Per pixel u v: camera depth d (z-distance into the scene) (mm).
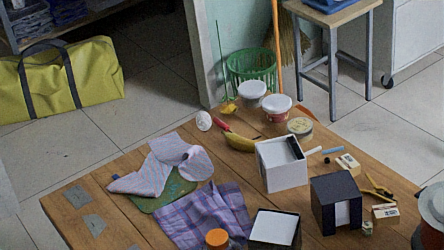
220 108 1884
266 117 1818
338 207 1385
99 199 1624
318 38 3669
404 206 1468
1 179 2824
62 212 1602
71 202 1626
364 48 3315
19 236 2819
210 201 1548
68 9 4066
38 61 3543
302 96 3363
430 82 3365
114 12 4184
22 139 3426
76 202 1624
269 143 1605
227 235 1302
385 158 2924
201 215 1512
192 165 1680
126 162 1733
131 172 1684
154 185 1630
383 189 1507
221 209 1513
